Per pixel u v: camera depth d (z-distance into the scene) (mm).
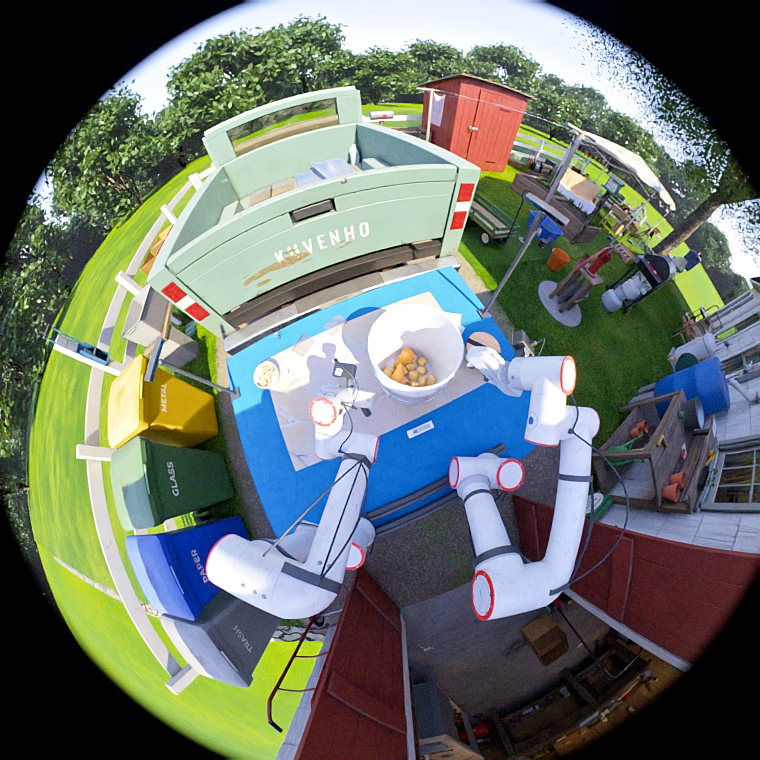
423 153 840
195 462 1102
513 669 774
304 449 890
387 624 866
